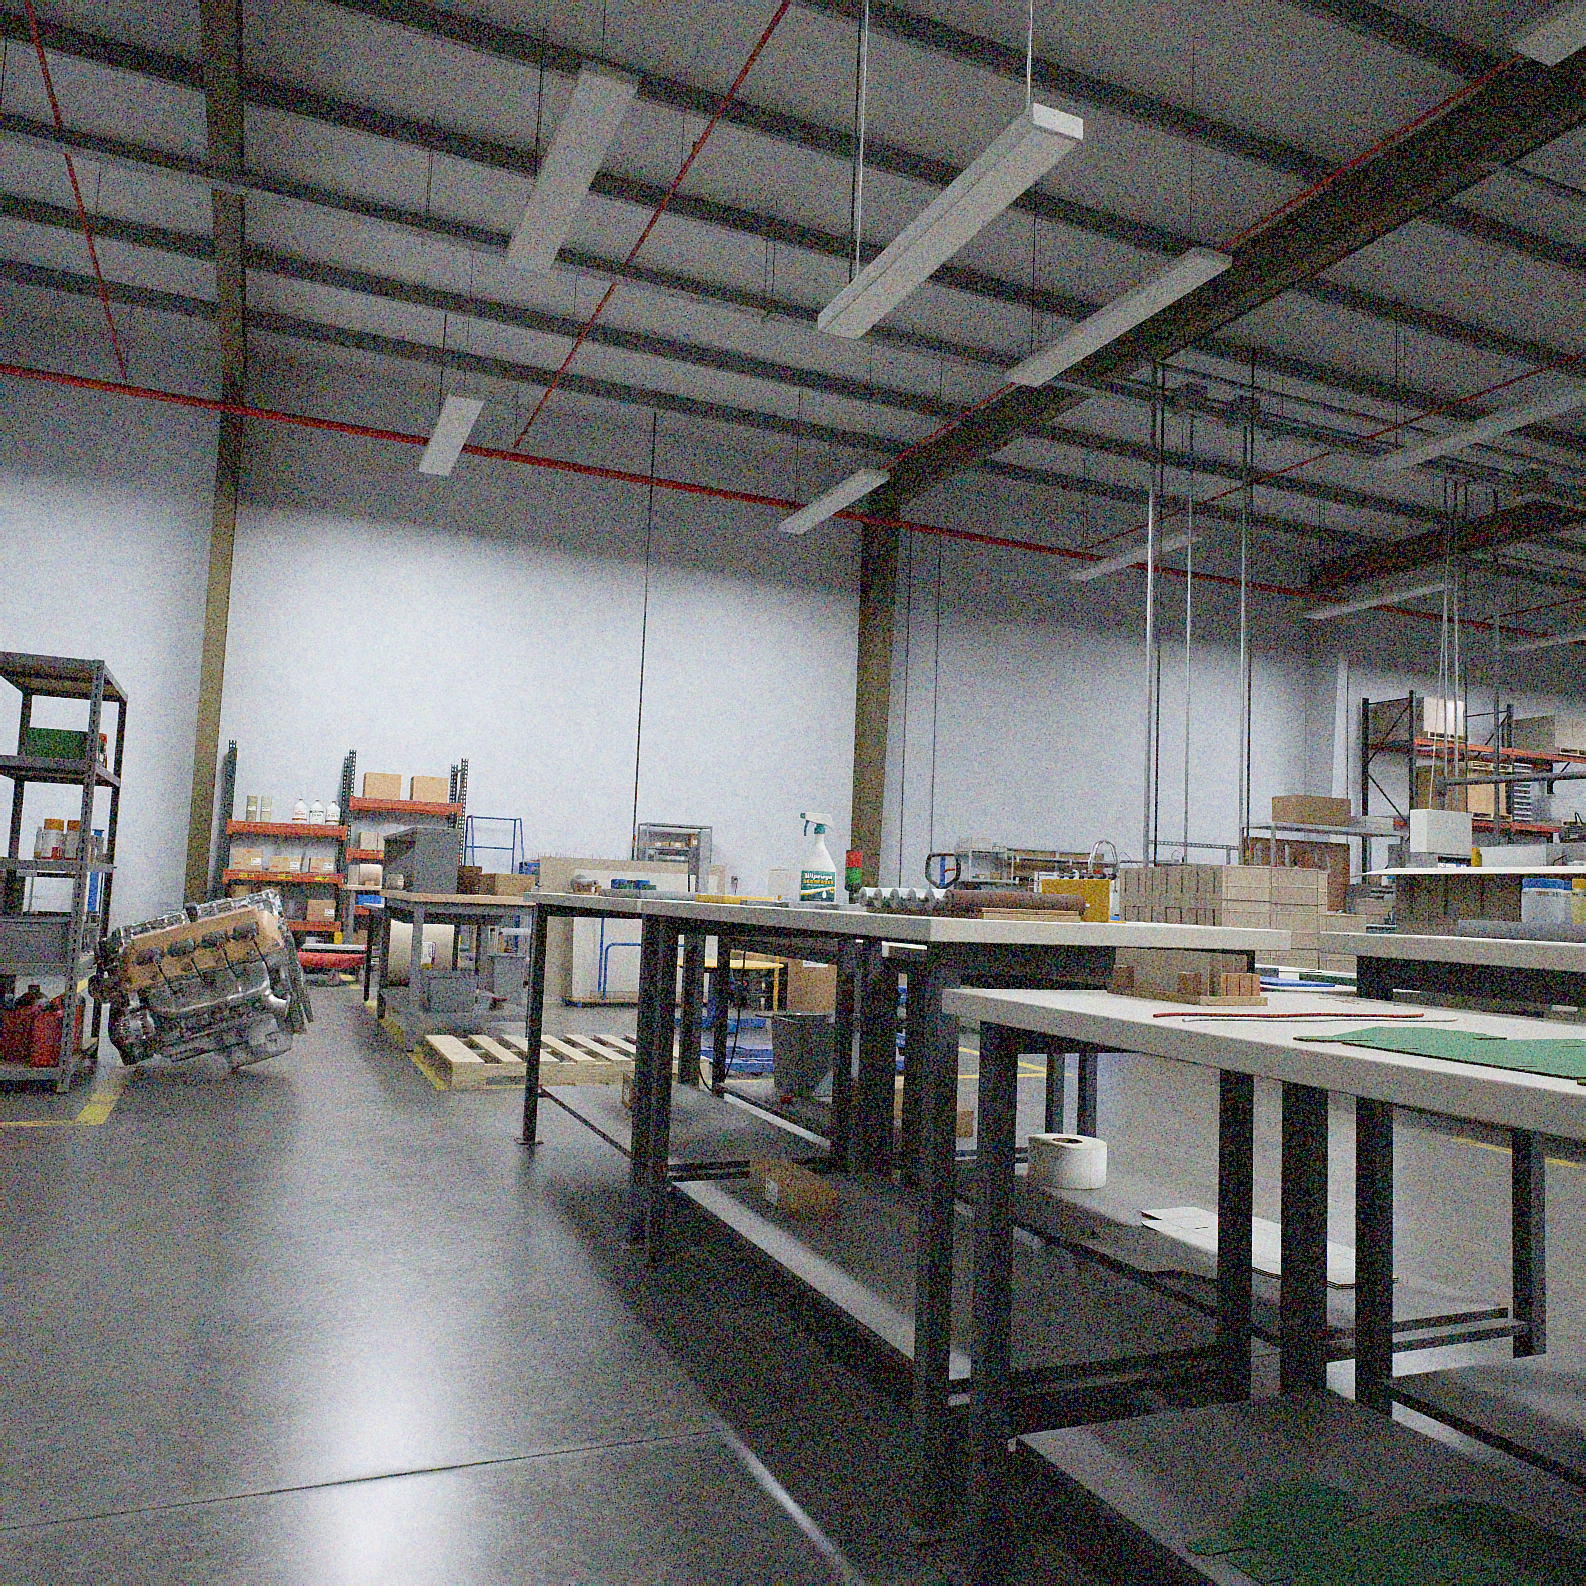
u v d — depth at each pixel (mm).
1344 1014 1581
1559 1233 3792
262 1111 4907
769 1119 5182
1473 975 1872
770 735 17908
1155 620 20770
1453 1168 4732
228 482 14567
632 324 14155
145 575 14847
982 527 19532
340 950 12050
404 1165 4075
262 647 15310
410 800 14963
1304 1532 1470
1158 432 16717
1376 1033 1332
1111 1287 2403
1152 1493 1560
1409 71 9420
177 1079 5582
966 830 19100
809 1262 2487
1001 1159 1732
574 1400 2261
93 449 14707
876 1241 2660
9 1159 3937
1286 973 2722
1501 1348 2740
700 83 9893
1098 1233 2765
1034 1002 1610
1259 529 20740
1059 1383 1961
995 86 9785
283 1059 6322
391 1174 3943
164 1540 1732
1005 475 18078
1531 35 6459
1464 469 14971
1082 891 2226
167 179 11574
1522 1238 2377
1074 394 13880
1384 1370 1986
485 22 9293
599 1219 3507
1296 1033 1328
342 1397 2234
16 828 6052
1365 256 12071
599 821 16847
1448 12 8793
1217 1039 1286
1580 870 5217
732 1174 3359
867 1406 2288
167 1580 1635
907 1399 2327
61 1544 1711
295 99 10169
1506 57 9225
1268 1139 5187
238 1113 4846
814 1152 3563
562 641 16790
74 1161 3945
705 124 10418
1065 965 1989
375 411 16003
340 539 15743
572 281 13208
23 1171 3790
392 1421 2143
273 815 15248
